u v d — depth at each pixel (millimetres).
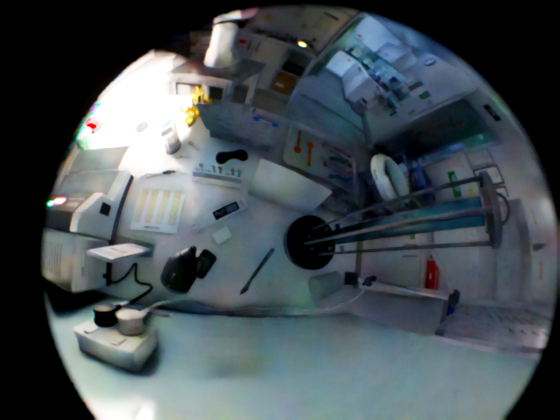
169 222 257
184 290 151
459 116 692
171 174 251
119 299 188
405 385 116
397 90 1192
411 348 214
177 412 51
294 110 1405
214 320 284
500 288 417
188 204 283
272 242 387
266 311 376
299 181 311
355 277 479
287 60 772
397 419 67
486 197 58
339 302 494
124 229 194
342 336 298
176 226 268
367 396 111
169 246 263
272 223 388
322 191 335
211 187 308
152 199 229
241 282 348
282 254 400
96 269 113
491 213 57
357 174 533
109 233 148
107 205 122
